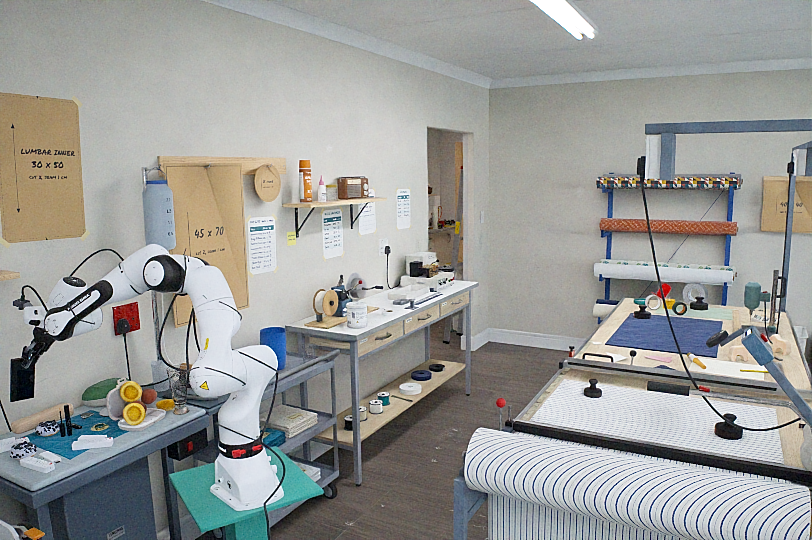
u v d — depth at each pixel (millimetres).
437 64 4798
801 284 4851
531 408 2201
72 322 1708
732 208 4974
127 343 2505
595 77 5382
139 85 2473
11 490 1707
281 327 3107
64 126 2198
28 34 2051
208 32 2777
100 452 1871
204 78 2778
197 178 2698
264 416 3107
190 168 2658
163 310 2484
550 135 5673
